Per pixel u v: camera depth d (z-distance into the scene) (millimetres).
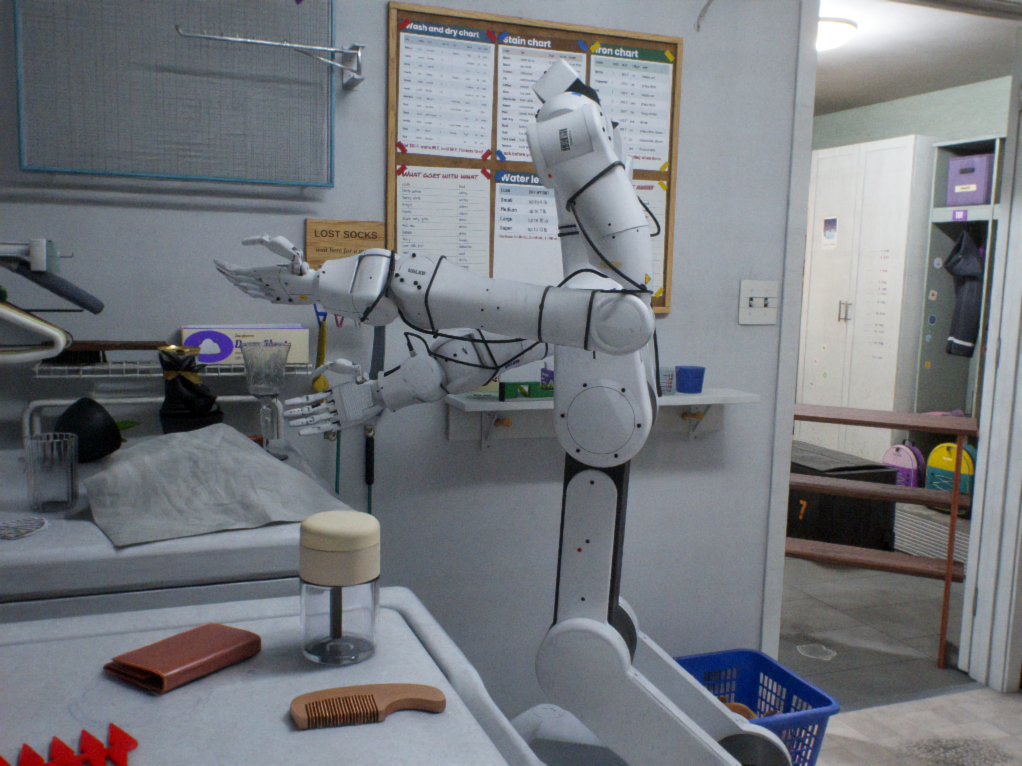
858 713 2812
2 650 896
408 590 1093
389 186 2087
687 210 2373
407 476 2204
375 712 772
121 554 1165
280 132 2007
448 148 2129
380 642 938
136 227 1932
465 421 2217
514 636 2355
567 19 2199
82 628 954
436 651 925
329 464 2135
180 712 782
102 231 1911
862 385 6006
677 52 2291
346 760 714
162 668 818
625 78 2258
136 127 1909
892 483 4350
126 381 1963
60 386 1921
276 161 2012
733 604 2576
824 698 2304
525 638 2366
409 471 2204
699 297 2417
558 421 1539
